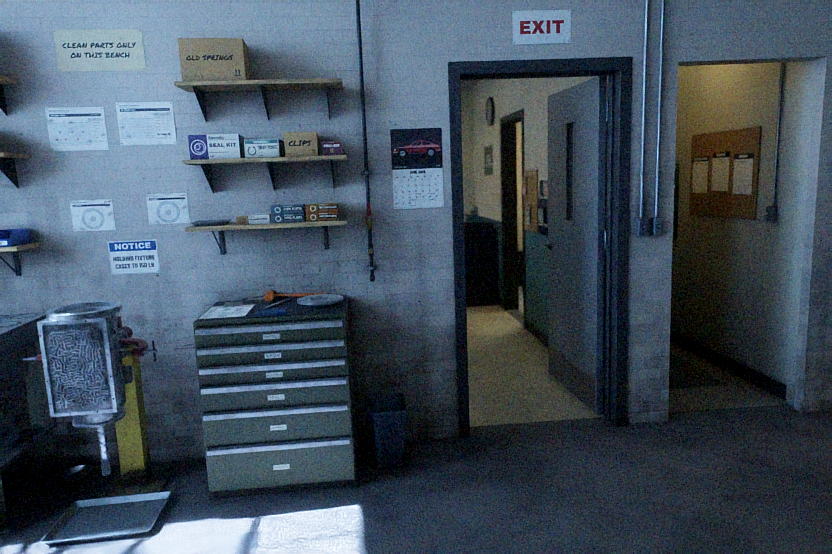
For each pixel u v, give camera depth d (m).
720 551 2.517
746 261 4.401
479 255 7.238
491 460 3.367
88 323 2.653
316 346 2.946
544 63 3.368
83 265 3.312
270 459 3.048
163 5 3.152
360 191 3.390
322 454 3.069
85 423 2.753
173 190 3.295
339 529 2.766
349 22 3.248
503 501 2.944
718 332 4.792
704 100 4.818
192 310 3.404
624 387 3.712
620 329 3.652
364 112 3.274
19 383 3.378
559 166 4.290
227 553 2.611
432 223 3.456
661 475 3.141
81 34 3.135
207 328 2.912
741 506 2.838
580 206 3.963
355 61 3.281
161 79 3.204
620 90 3.431
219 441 3.008
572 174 4.172
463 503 2.940
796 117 3.846
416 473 3.253
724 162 4.569
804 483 3.025
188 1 3.159
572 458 3.356
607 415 3.831
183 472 3.382
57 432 3.439
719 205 4.663
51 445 3.351
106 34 3.146
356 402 3.577
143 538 2.771
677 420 3.810
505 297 7.058
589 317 3.926
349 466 3.093
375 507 2.936
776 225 4.072
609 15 3.371
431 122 3.368
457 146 3.392
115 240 3.308
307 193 3.364
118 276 3.338
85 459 3.477
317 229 3.400
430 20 3.285
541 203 5.364
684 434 3.609
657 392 3.749
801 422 3.726
